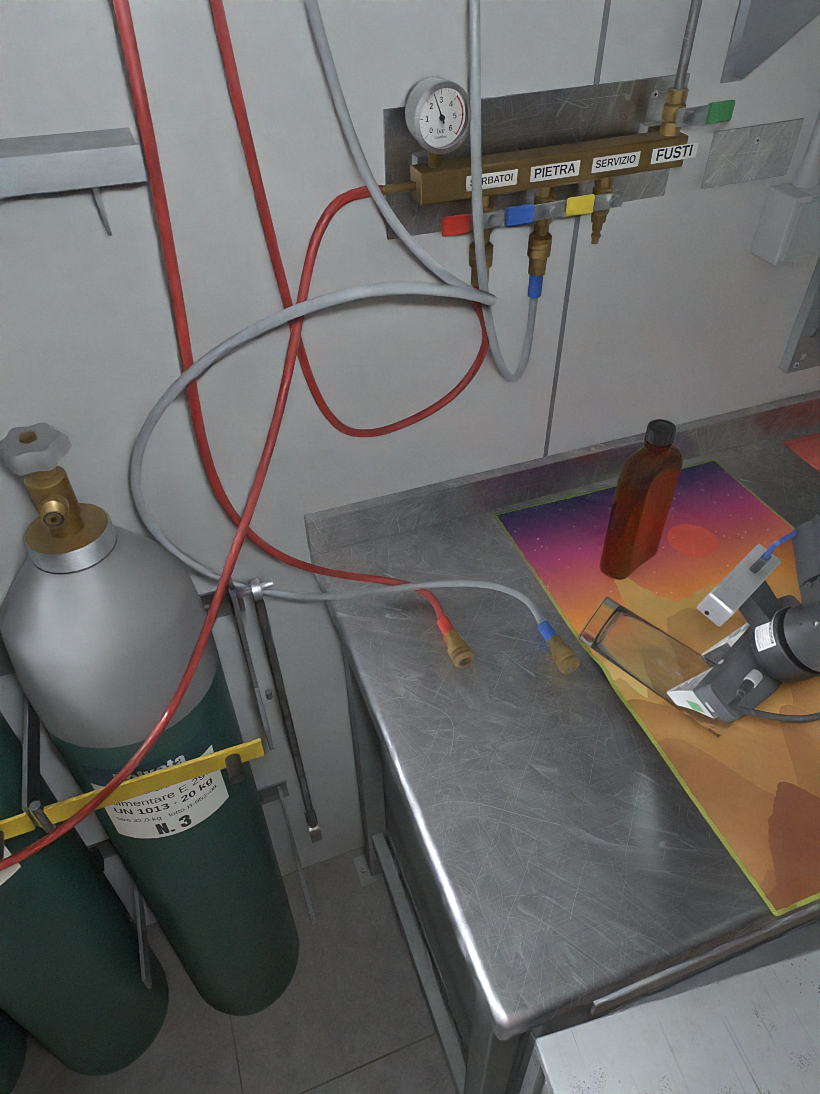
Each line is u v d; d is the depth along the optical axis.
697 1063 0.594
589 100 0.782
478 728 0.822
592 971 0.645
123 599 0.741
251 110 0.684
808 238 0.933
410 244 0.711
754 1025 0.612
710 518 1.071
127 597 0.744
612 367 1.028
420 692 0.858
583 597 0.962
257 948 1.260
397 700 0.850
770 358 1.125
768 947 0.871
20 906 0.953
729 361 1.099
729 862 0.712
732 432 1.171
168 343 0.792
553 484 1.105
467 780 0.776
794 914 0.725
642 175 0.857
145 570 0.766
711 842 0.726
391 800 1.355
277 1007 1.433
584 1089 0.582
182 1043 1.395
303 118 0.703
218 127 0.684
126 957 1.225
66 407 0.798
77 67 0.623
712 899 0.687
